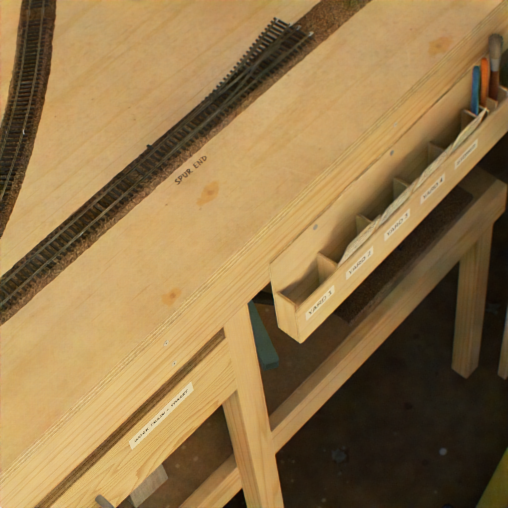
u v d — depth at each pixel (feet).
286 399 5.110
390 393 6.994
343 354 5.147
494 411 6.755
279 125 3.768
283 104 3.813
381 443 6.838
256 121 3.800
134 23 4.193
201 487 4.981
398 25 3.891
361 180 3.825
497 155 7.725
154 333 3.482
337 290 3.941
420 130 3.929
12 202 3.851
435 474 6.647
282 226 3.652
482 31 3.873
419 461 6.716
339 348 5.168
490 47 3.876
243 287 3.701
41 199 3.839
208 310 3.629
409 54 3.807
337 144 3.670
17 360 3.525
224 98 3.863
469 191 5.440
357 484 6.741
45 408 3.413
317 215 3.770
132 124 3.921
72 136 3.957
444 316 7.176
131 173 3.785
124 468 3.869
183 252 3.588
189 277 3.533
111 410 3.567
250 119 3.810
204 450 5.069
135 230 3.677
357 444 6.874
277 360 5.139
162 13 4.188
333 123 3.720
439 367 7.001
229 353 3.920
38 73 4.134
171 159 3.777
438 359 7.031
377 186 3.935
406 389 6.980
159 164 3.765
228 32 4.055
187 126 3.837
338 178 3.732
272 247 3.685
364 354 5.288
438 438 6.760
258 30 4.027
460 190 5.436
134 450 3.845
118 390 3.527
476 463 6.615
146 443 3.875
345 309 5.247
